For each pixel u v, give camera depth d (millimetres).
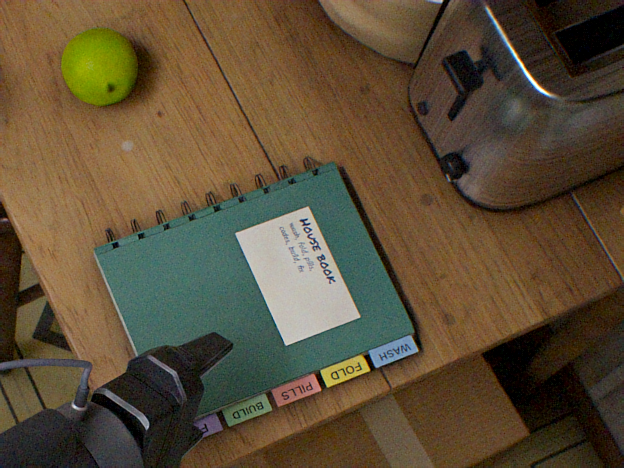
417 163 1183
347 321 1118
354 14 1164
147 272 1126
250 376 1103
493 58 1020
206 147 1182
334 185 1154
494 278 1155
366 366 1115
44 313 1925
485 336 1139
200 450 1103
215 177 1174
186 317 1116
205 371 963
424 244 1162
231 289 1124
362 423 1581
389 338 1116
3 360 1852
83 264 1147
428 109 1149
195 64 1205
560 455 1888
